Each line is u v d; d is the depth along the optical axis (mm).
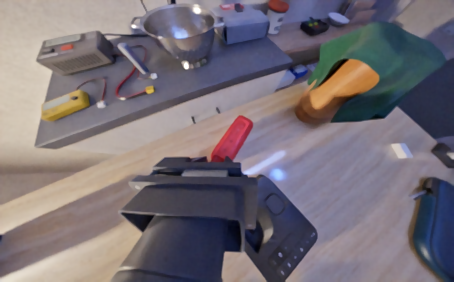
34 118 370
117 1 253
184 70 258
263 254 142
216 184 65
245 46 316
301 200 200
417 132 289
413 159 254
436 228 174
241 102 396
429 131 1029
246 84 312
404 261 173
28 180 552
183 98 240
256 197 69
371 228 189
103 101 202
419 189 225
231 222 89
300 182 213
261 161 224
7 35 217
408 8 864
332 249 174
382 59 107
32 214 159
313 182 215
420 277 166
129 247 156
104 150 265
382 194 215
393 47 108
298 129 260
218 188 66
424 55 105
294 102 292
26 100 320
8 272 133
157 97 222
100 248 152
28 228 152
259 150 232
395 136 277
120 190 183
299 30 490
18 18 208
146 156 209
